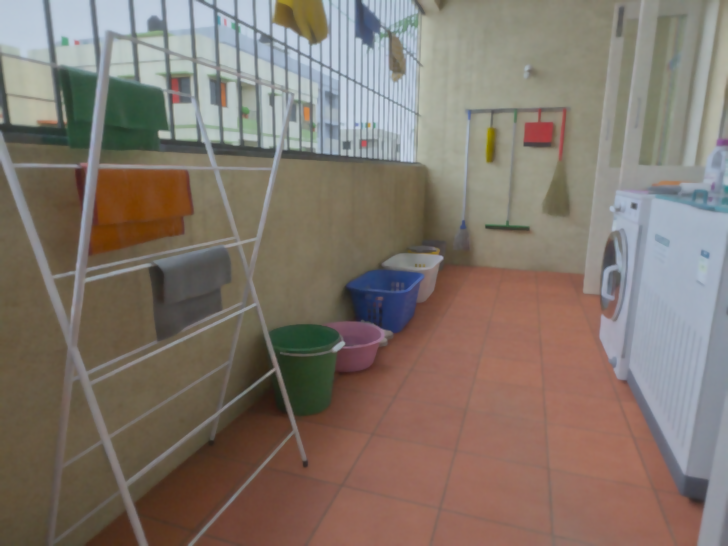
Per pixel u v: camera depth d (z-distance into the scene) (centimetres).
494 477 146.7
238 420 178.0
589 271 364.7
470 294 365.6
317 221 236.3
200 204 150.6
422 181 462.4
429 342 261.8
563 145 428.3
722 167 223.2
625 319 208.5
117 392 124.8
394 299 266.1
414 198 435.4
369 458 155.6
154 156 130.6
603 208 352.9
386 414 183.9
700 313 131.0
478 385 209.9
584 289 368.5
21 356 99.7
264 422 176.9
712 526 110.3
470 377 217.9
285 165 200.9
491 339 267.8
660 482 145.4
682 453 135.7
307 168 221.0
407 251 404.5
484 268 464.9
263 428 172.8
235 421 177.3
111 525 125.1
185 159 142.4
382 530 124.5
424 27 446.1
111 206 103.1
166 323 106.6
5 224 94.6
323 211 242.4
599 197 352.3
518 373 222.9
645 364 181.3
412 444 163.9
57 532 111.2
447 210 473.3
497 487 142.1
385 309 269.4
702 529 115.6
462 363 233.7
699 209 138.3
